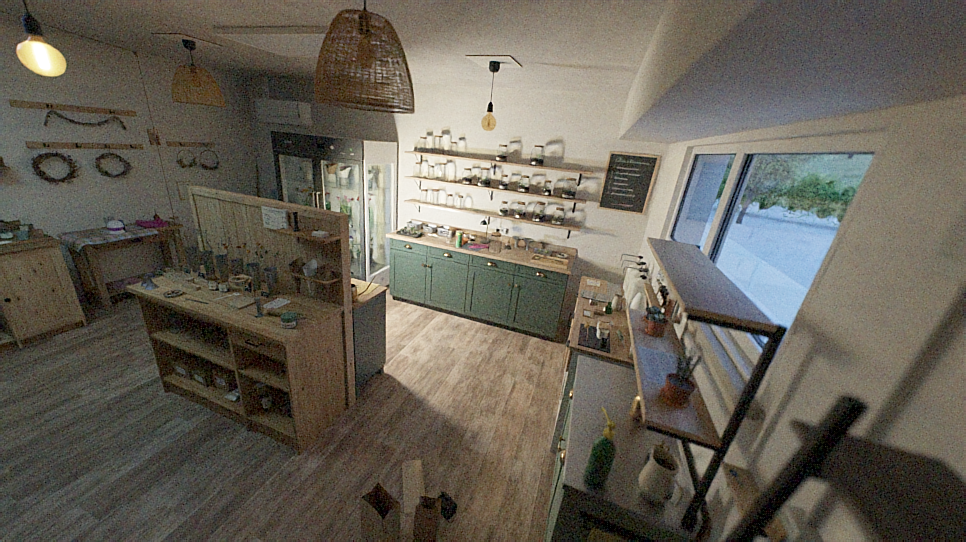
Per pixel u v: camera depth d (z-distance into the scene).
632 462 1.386
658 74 1.075
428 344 3.564
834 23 0.377
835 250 0.845
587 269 3.936
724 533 1.047
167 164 4.132
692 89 0.783
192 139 4.327
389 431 2.477
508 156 3.853
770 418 0.951
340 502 1.974
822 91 0.682
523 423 2.668
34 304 2.949
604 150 3.497
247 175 5.103
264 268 2.306
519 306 3.783
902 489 0.421
